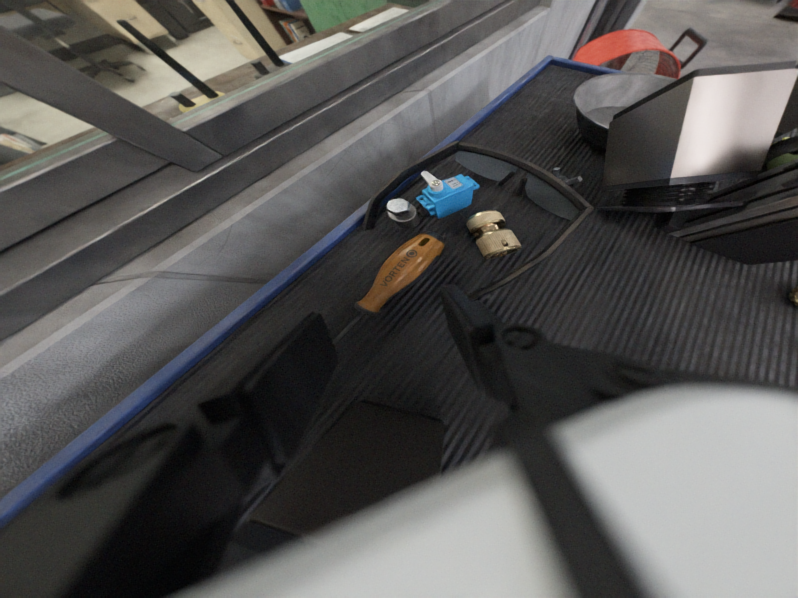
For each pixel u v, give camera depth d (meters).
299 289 0.163
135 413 0.129
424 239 0.152
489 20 0.305
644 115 0.137
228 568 0.053
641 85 0.223
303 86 0.185
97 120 0.119
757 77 0.109
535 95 0.273
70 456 0.115
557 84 0.284
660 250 0.175
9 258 0.137
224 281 0.215
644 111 0.136
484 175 0.209
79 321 0.148
